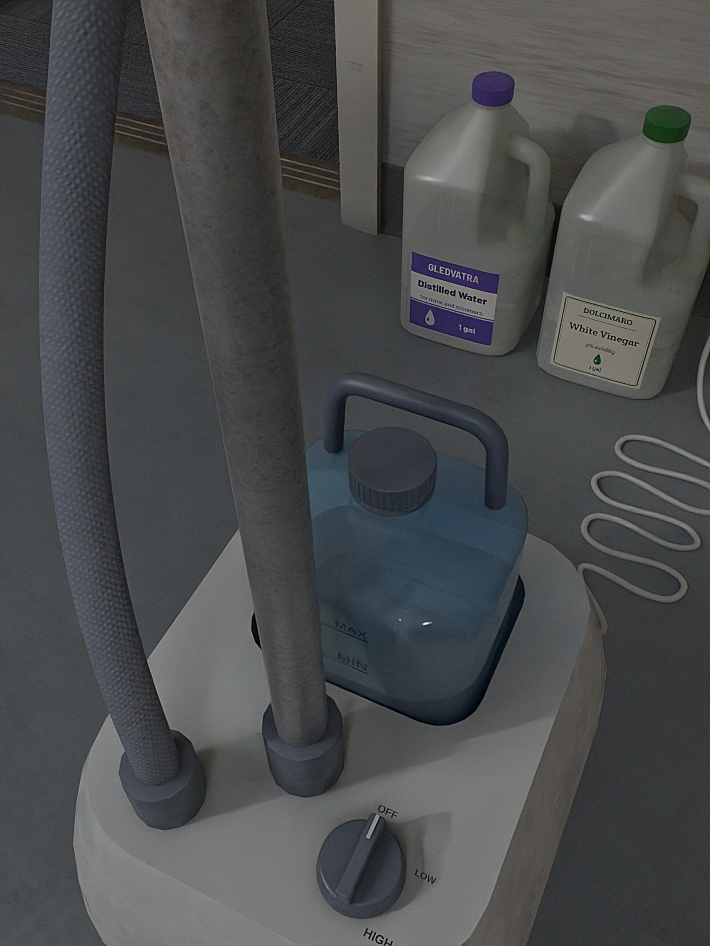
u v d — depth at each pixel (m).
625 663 0.844
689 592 0.892
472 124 0.956
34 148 1.432
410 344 1.128
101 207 0.358
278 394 0.302
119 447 1.028
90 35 0.327
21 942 0.705
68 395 0.378
